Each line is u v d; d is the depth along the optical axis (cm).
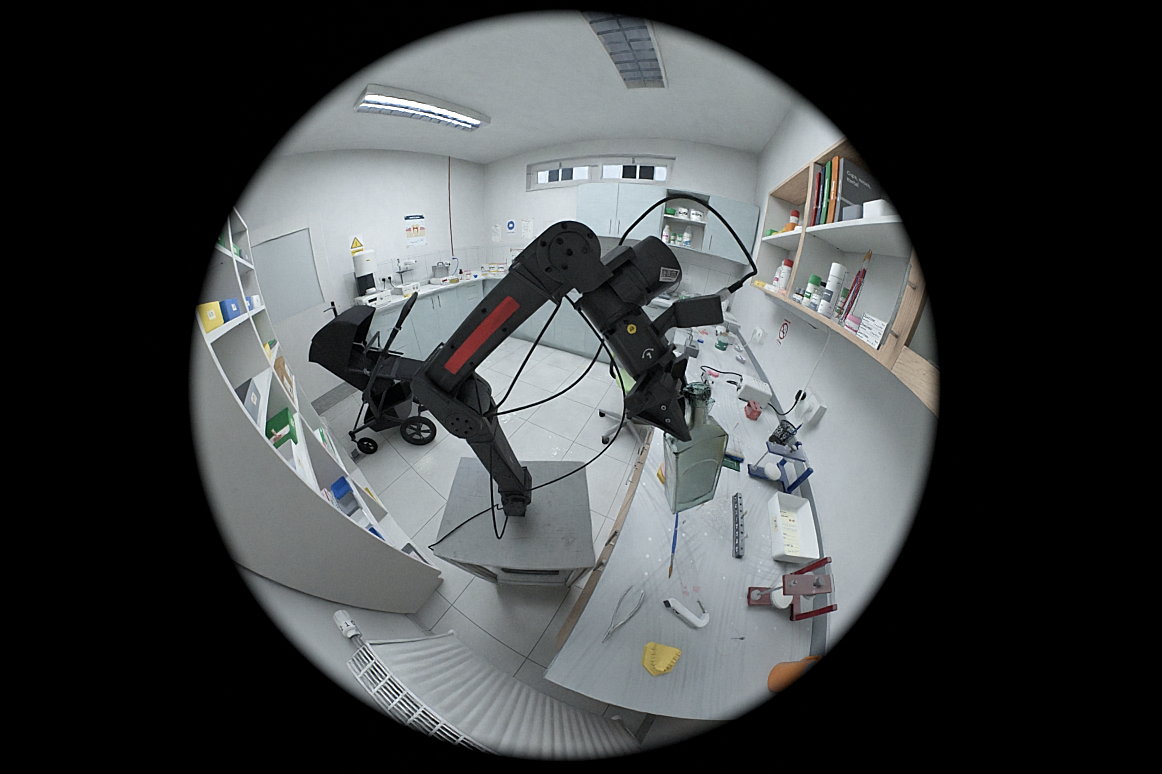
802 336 68.2
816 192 28.8
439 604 68.4
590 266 18.3
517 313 21.7
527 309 21.6
